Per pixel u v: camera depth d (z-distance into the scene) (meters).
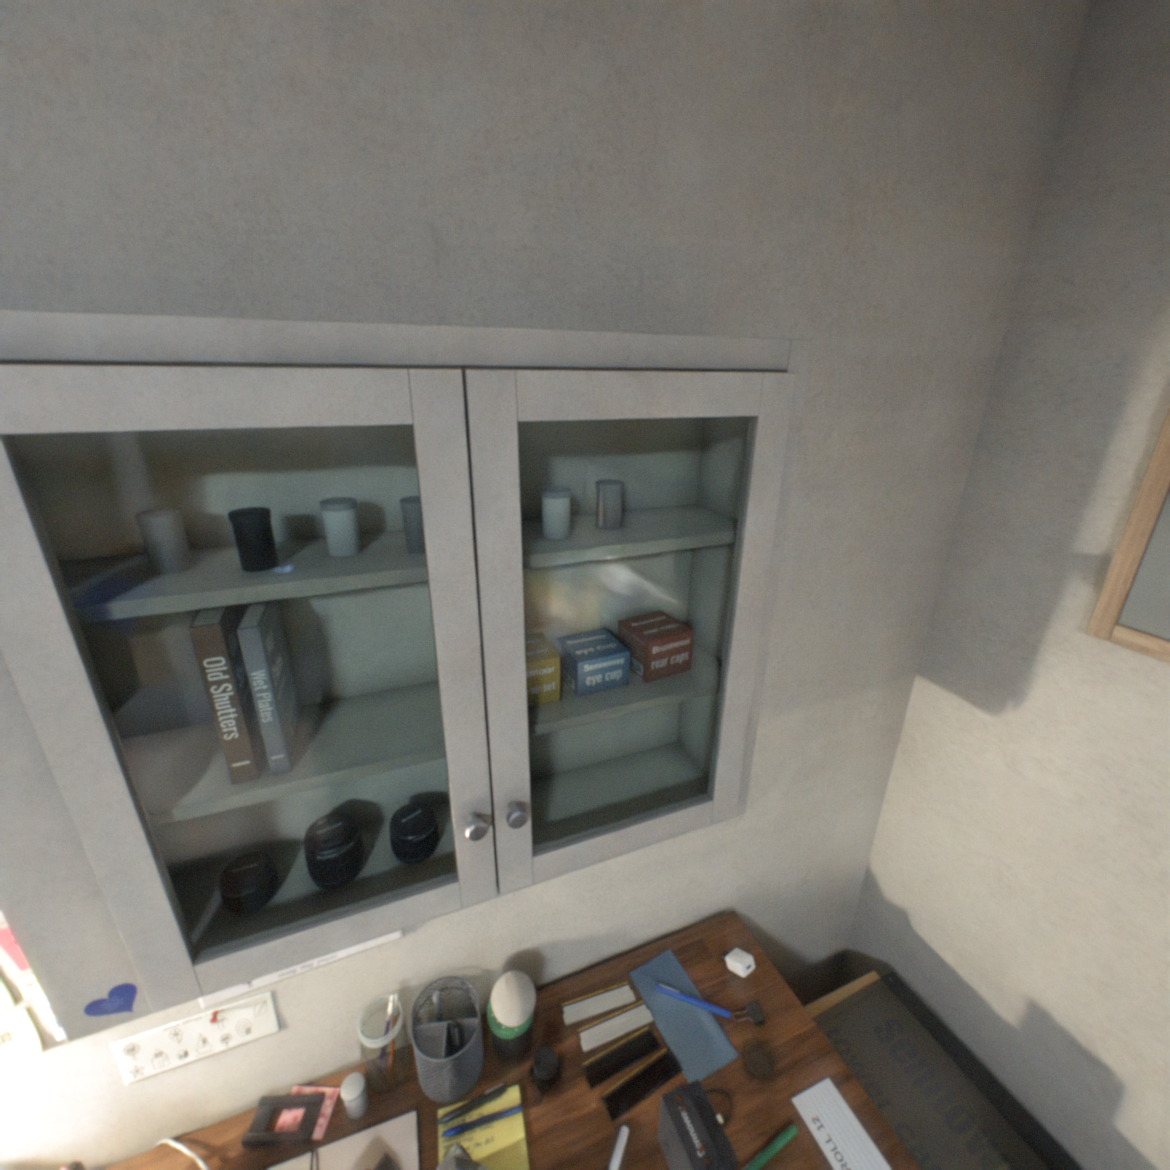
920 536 1.016
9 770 0.431
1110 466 0.815
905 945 1.275
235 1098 0.851
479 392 0.452
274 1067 0.859
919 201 0.775
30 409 0.352
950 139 0.761
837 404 0.841
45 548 0.383
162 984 0.523
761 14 0.616
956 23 0.707
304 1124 0.824
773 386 0.557
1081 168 0.802
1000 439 0.949
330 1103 0.850
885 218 0.764
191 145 0.479
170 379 0.373
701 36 0.601
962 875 1.119
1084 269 0.814
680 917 1.132
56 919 0.483
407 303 0.581
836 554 0.949
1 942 0.640
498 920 0.937
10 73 0.427
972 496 1.005
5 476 0.358
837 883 1.328
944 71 0.723
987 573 0.998
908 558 1.024
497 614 0.526
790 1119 0.839
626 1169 0.785
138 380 0.367
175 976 0.525
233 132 0.486
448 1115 0.828
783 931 1.307
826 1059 0.913
